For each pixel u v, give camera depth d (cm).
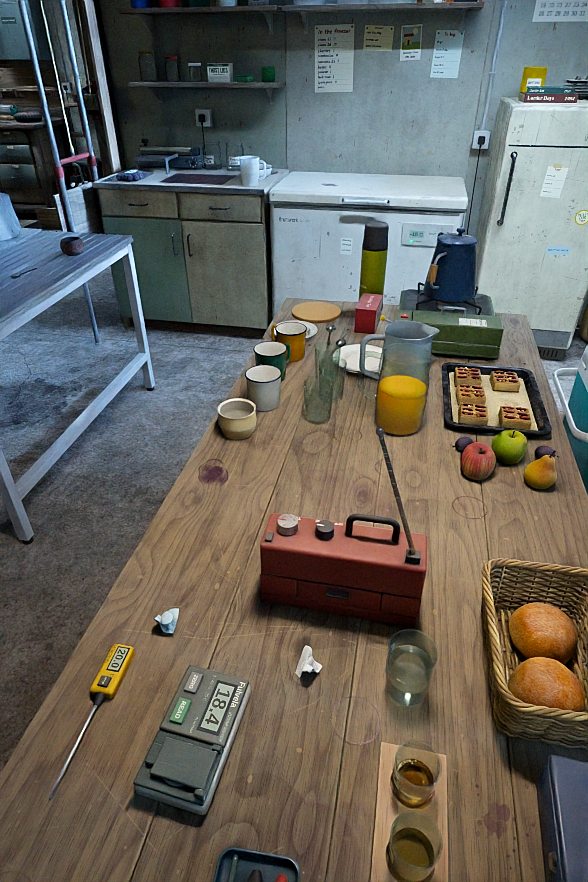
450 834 59.6
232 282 319.6
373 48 292.0
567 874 51.4
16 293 189.2
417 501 103.4
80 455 243.7
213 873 56.9
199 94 321.4
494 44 281.2
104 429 260.3
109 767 65.3
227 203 294.8
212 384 294.9
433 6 260.5
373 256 166.2
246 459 114.2
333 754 66.4
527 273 288.0
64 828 60.2
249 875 56.5
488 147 307.2
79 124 576.0
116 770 65.0
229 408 123.0
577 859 52.3
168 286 329.3
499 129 278.5
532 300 295.2
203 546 94.3
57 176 281.2
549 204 267.9
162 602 84.7
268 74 295.1
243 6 275.4
